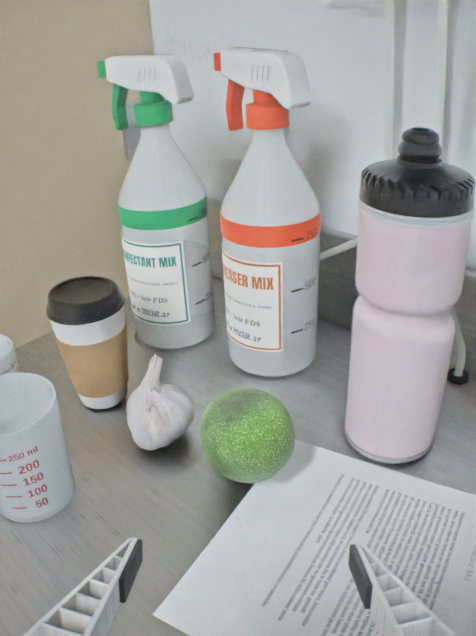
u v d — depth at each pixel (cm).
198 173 67.0
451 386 47.6
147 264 51.4
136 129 65.3
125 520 36.9
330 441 42.8
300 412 46.1
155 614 30.2
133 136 65.3
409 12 40.6
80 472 41.3
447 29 39.0
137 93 64.1
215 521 36.5
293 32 49.3
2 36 50.1
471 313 46.1
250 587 31.6
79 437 44.9
